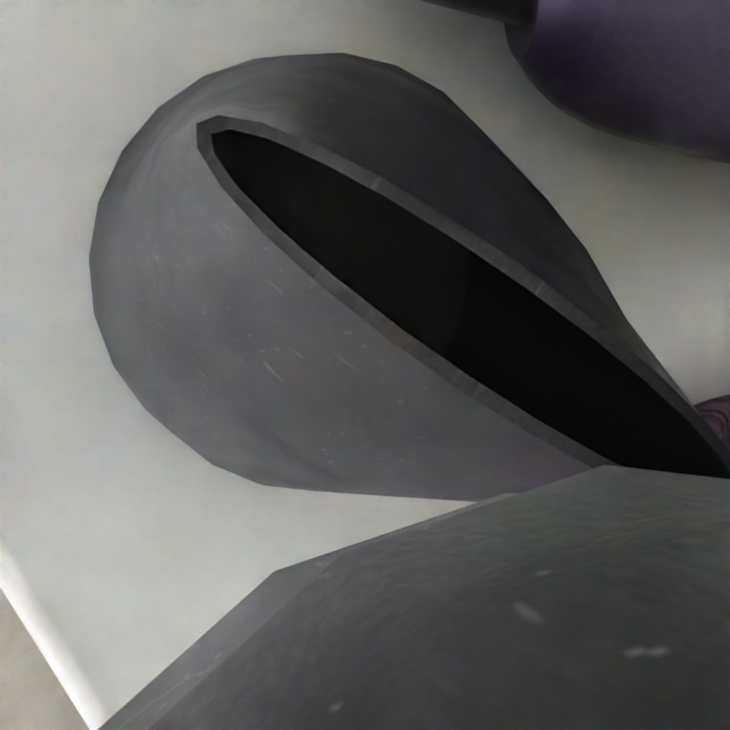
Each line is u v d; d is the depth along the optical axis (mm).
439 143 175
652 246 249
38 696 760
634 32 208
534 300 217
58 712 734
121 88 214
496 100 235
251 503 231
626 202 246
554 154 240
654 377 168
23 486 218
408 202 155
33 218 212
